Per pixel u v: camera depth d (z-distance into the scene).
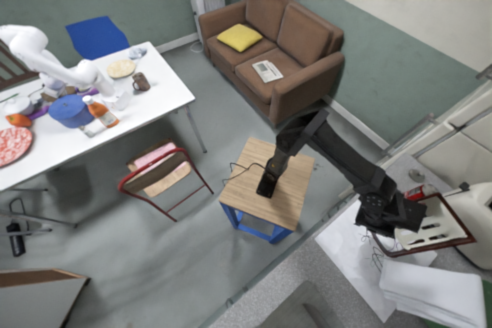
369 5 1.417
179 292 1.364
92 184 1.721
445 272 0.505
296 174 0.861
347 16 1.579
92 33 1.592
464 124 0.718
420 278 0.544
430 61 1.307
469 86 1.218
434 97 1.396
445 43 1.203
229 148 1.933
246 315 0.590
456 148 0.770
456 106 0.949
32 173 0.980
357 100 1.921
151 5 2.188
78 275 1.344
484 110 0.647
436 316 0.481
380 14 1.393
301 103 1.865
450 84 1.287
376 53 1.551
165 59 2.556
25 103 1.102
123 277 1.397
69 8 1.832
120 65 1.374
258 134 2.023
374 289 0.629
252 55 1.978
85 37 1.582
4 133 1.064
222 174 1.798
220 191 1.720
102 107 1.020
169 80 1.324
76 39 1.553
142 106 1.208
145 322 1.282
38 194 1.666
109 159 1.842
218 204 1.665
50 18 1.806
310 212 1.652
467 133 0.716
